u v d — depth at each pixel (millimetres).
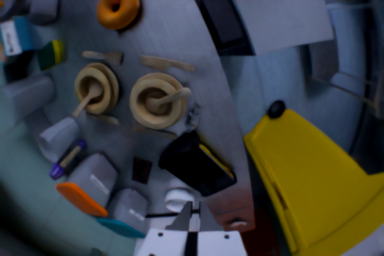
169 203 505
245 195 497
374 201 169
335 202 367
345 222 265
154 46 239
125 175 451
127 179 463
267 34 230
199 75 271
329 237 290
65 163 294
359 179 292
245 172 420
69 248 242
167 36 229
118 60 246
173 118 285
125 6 161
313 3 155
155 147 374
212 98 296
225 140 354
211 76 271
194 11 200
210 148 370
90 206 284
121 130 348
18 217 134
